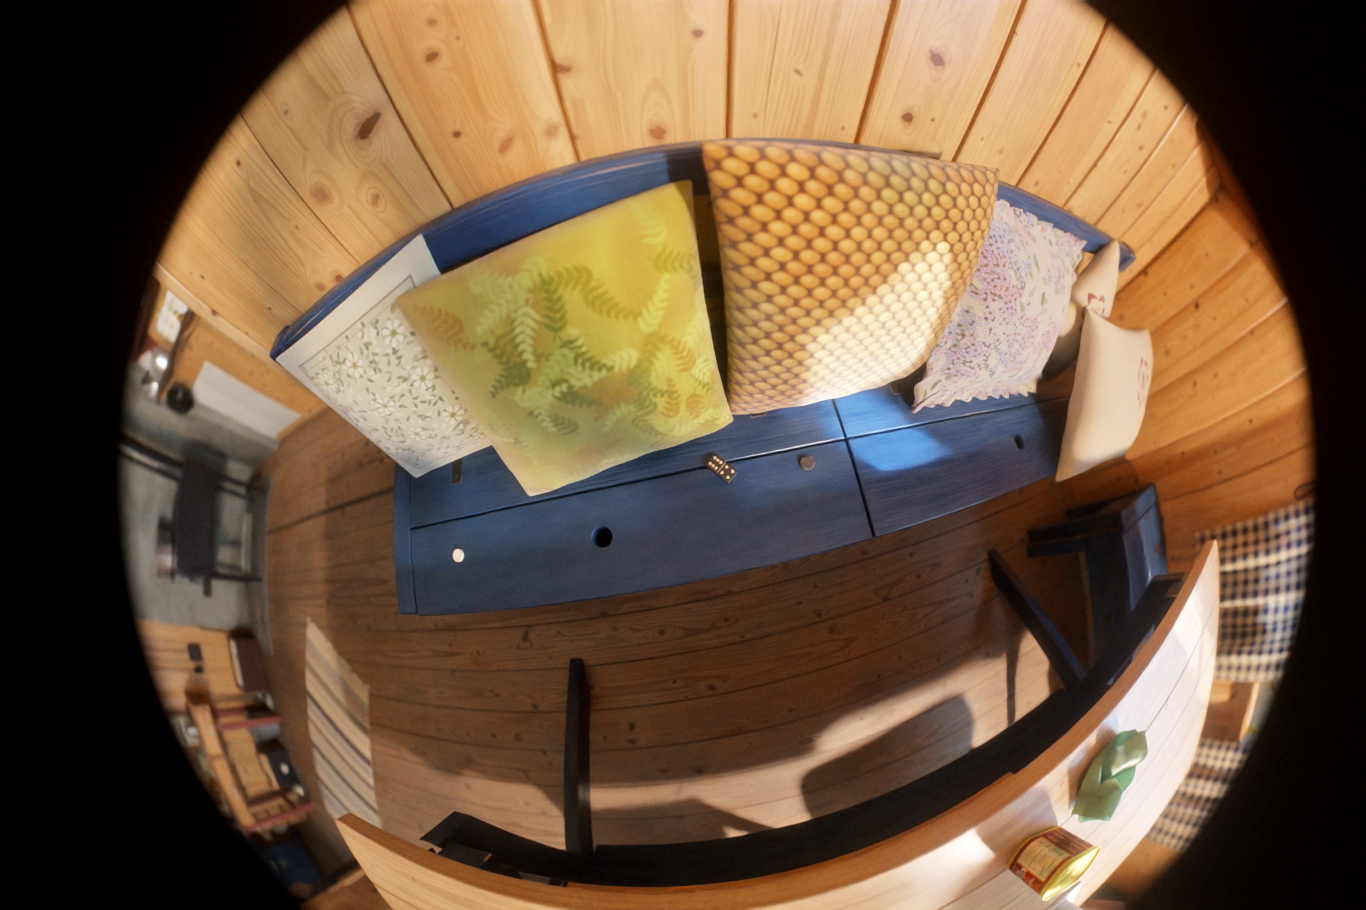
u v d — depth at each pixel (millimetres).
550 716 827
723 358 608
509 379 334
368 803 587
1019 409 595
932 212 252
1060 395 611
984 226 268
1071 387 620
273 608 805
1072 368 637
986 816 162
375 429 360
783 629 907
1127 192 203
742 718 840
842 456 562
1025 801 157
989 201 249
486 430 390
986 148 263
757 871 398
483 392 341
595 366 356
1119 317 580
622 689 859
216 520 613
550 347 327
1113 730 162
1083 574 907
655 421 458
